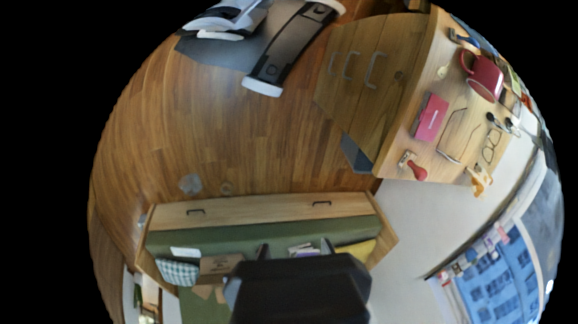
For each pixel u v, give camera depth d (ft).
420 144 1.026
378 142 1.191
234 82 2.000
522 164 1.140
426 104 0.738
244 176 3.546
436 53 0.487
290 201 4.043
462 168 1.383
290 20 1.084
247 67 1.552
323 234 3.664
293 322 0.236
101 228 1.747
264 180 3.807
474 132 1.021
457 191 2.499
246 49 1.318
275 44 1.359
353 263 0.415
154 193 2.797
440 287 2.861
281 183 4.026
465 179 1.568
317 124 3.138
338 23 1.526
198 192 3.381
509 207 1.486
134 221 2.935
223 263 3.063
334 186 4.602
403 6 0.927
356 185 4.803
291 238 3.437
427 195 3.194
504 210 1.559
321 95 2.162
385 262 4.642
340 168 4.183
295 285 0.354
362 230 4.004
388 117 1.041
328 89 1.916
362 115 1.327
